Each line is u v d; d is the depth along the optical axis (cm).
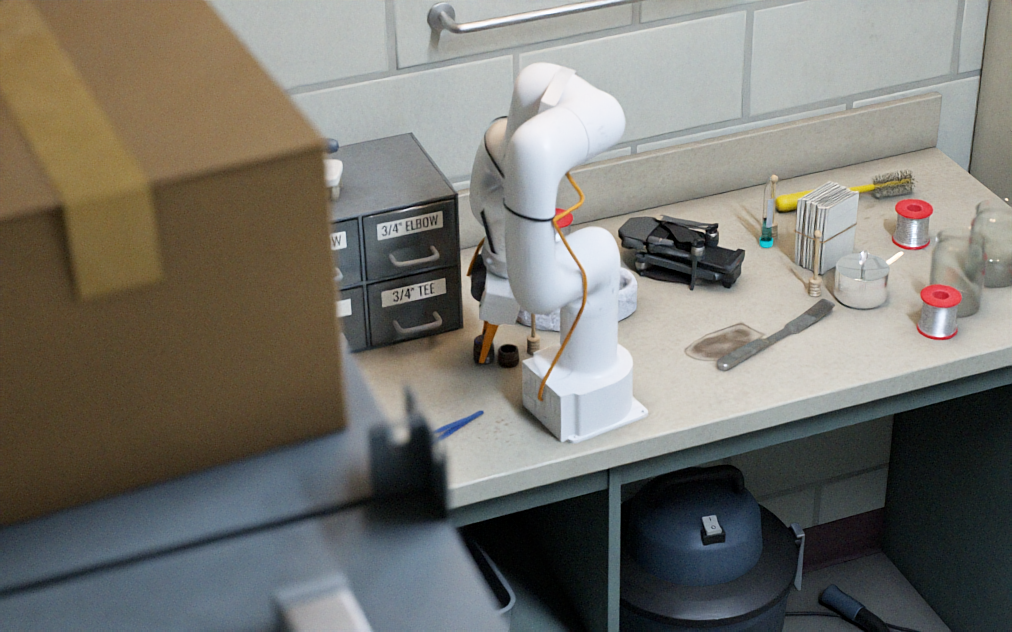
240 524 112.3
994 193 336.8
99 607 106.5
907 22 323.3
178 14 124.5
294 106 112.8
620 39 304.6
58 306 106.6
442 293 286.7
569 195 313.4
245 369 114.1
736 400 273.8
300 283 112.9
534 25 297.8
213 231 108.6
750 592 312.9
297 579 108.0
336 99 291.9
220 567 109.1
